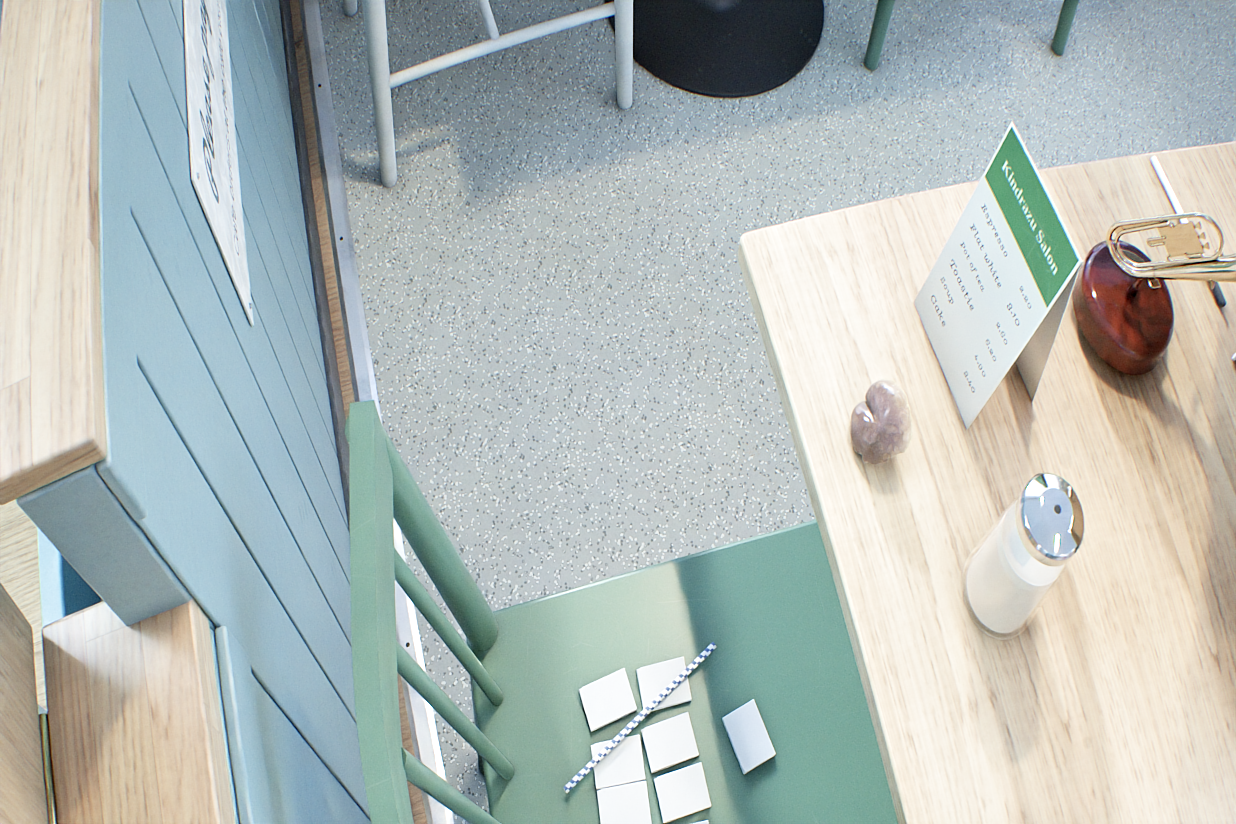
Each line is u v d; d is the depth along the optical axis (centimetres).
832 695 113.5
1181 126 187.2
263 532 93.2
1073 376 90.4
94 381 51.5
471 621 108.3
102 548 58.5
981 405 86.4
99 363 52.7
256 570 87.4
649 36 188.8
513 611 116.1
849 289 92.4
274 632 90.0
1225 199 95.7
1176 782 81.8
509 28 191.2
